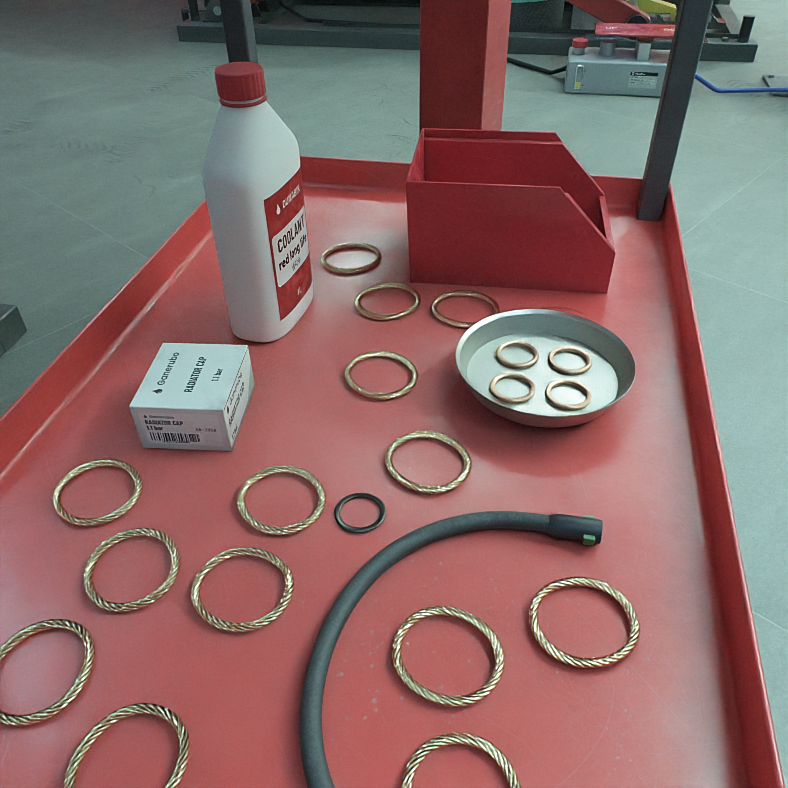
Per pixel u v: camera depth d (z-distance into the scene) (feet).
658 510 1.727
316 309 2.430
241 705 1.382
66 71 7.323
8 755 1.319
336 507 1.743
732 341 3.560
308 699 1.344
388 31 7.605
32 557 1.662
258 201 1.985
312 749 1.273
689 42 2.444
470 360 2.114
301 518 1.733
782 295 3.865
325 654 1.417
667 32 6.100
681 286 2.335
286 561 1.638
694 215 4.597
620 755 1.295
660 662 1.430
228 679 1.423
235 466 1.872
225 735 1.338
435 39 3.329
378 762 1.295
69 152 5.650
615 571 1.597
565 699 1.376
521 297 2.458
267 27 7.849
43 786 1.276
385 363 2.193
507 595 1.556
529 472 1.832
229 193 1.957
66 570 1.632
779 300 3.829
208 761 1.303
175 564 1.612
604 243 2.339
